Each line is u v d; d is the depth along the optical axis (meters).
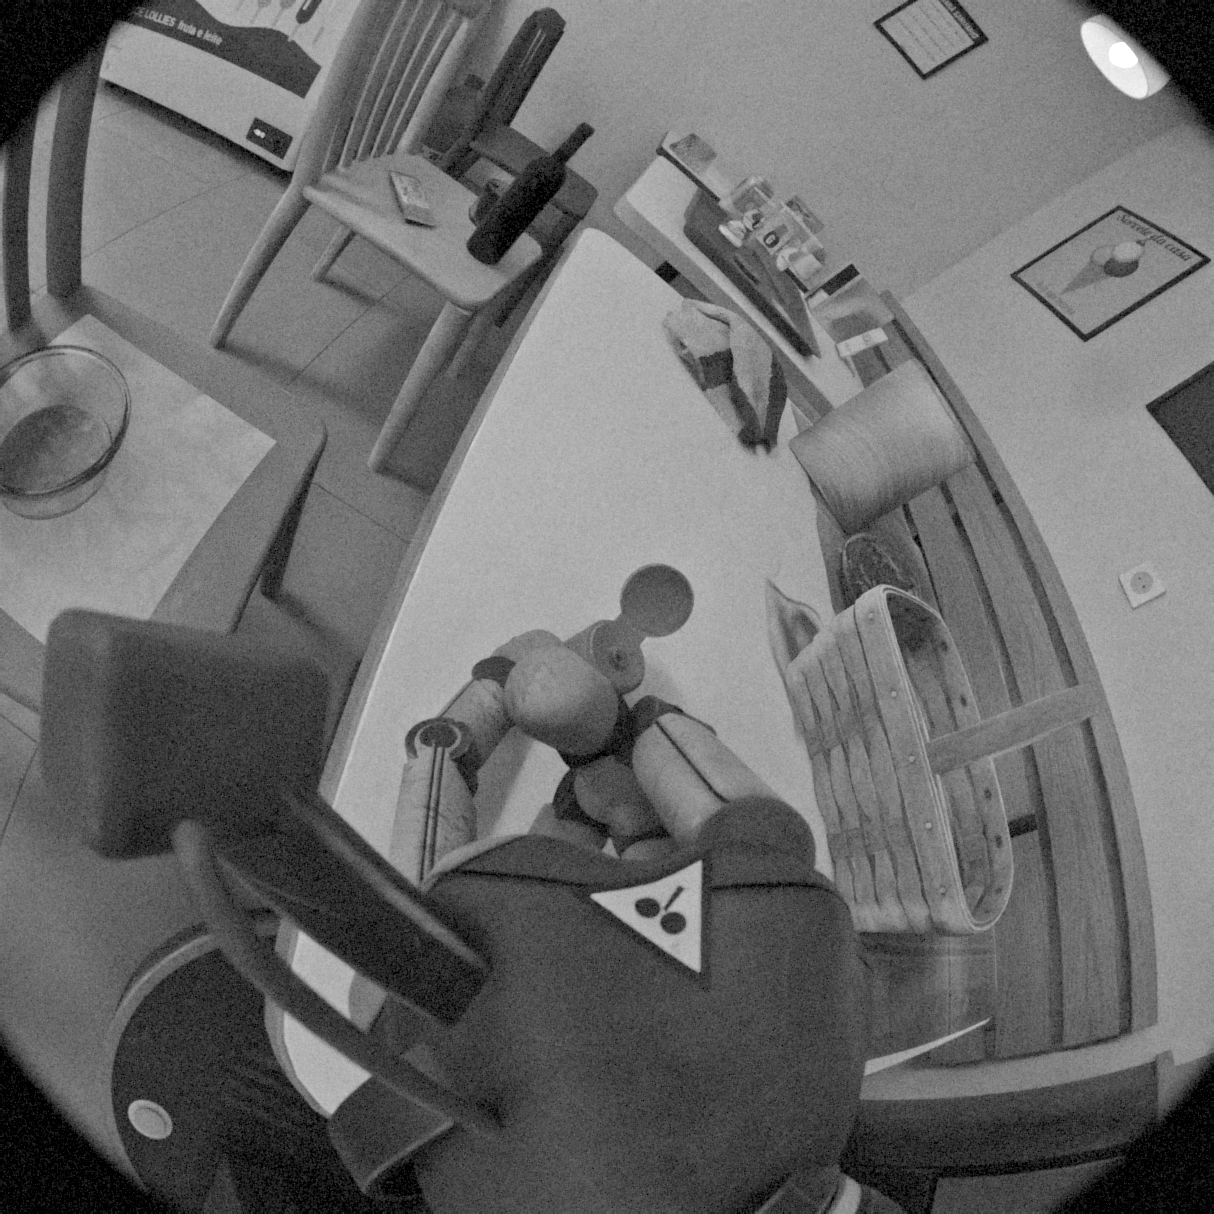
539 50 1.115
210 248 0.961
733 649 0.296
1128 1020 0.404
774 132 1.466
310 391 1.039
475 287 0.836
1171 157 0.842
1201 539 0.683
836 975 0.060
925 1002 0.285
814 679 0.299
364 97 0.635
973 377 1.399
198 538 0.402
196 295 0.902
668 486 0.323
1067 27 0.744
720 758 0.101
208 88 0.864
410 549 0.211
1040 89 1.013
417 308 1.376
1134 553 0.814
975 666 0.960
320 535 0.941
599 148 1.601
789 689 0.316
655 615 0.217
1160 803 0.587
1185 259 0.803
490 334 1.543
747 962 0.059
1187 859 0.497
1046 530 1.022
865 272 1.813
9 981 0.285
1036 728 0.196
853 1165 0.353
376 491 1.064
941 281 1.714
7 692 0.241
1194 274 0.777
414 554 0.197
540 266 1.428
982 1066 0.576
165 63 0.743
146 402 0.398
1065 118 1.059
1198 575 0.671
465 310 0.824
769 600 0.347
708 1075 0.051
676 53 1.285
